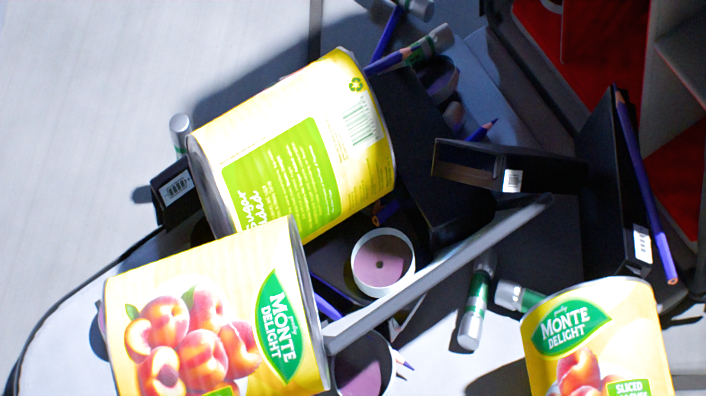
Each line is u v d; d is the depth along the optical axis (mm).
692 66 807
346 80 828
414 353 849
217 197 818
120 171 967
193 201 891
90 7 1048
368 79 904
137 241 936
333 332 818
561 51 929
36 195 963
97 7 1047
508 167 794
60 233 945
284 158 811
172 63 1013
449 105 920
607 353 758
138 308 724
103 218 948
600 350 759
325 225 837
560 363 766
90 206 954
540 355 778
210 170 804
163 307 722
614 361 756
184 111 989
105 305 730
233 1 1039
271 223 744
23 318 913
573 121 935
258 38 1018
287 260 721
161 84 1004
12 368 894
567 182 855
